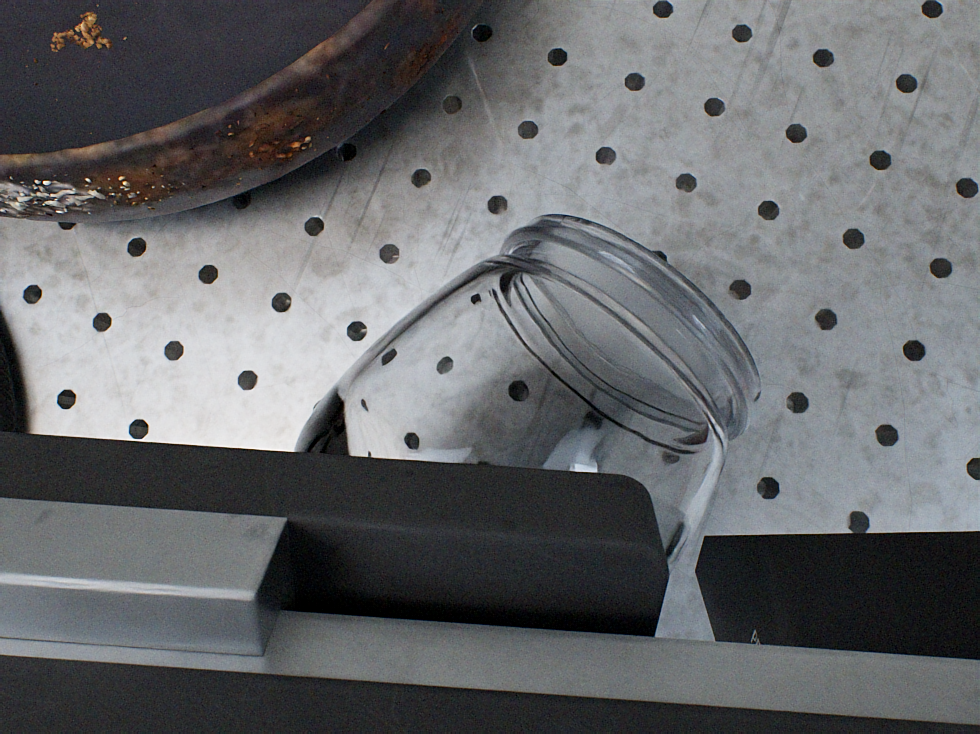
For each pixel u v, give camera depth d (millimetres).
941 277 210
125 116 199
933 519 195
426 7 173
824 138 212
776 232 209
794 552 106
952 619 70
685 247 211
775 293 207
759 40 218
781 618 109
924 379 200
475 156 220
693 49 219
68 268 224
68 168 166
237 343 216
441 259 216
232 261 220
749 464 200
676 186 224
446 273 215
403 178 220
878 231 207
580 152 217
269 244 220
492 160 219
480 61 224
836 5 218
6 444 51
